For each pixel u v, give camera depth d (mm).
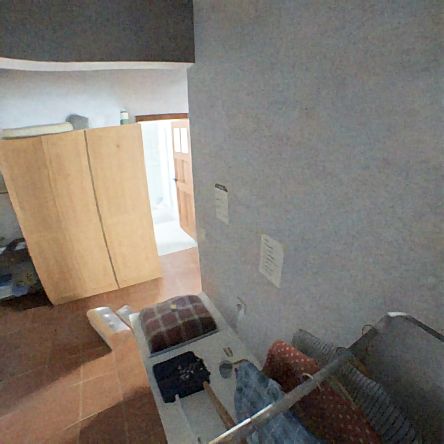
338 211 639
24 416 1472
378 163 498
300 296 863
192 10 1097
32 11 816
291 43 621
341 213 631
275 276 987
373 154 504
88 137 2191
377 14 406
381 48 416
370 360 603
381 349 565
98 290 2787
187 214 4259
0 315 2379
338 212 640
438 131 369
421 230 435
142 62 1102
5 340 2063
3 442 1359
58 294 2532
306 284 821
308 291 817
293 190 789
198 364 1202
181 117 3110
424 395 478
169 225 4891
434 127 373
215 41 985
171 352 1296
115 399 1600
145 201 2745
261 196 962
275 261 966
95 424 1425
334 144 599
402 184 455
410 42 373
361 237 584
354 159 555
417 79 377
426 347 456
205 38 1058
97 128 2205
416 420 506
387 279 529
